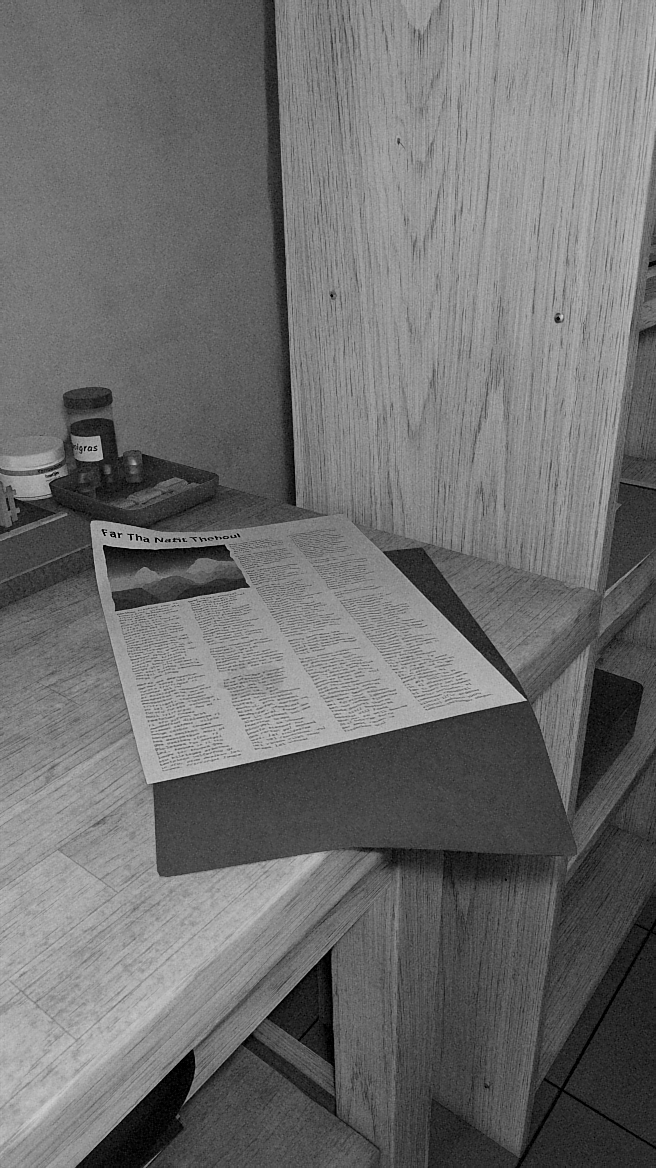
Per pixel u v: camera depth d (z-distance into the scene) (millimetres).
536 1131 1015
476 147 583
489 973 896
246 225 1120
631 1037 1117
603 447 606
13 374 915
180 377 1101
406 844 397
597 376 590
